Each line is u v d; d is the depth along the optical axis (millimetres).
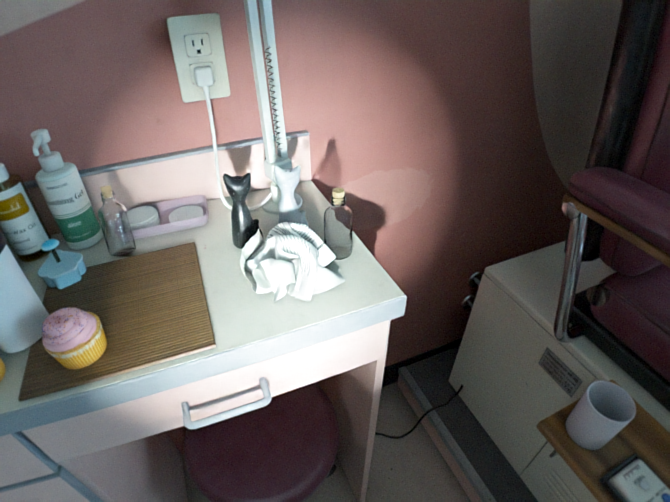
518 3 696
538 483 882
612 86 547
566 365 734
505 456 998
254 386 480
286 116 662
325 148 727
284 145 599
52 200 506
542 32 755
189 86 543
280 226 515
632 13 484
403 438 1172
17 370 382
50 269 481
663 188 522
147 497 706
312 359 493
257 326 435
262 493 693
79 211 533
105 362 389
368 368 636
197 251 554
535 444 871
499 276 884
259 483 706
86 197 543
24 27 444
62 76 496
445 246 1033
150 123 582
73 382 367
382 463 1110
